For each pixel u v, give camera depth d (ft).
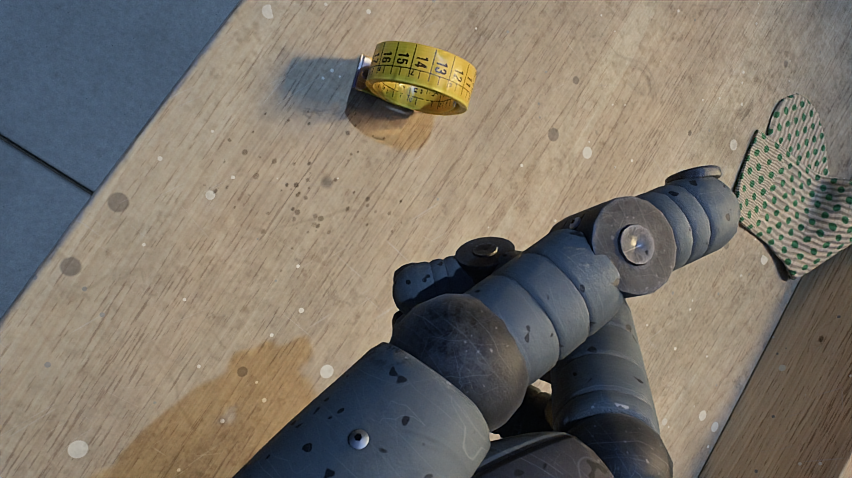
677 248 0.348
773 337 1.768
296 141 1.108
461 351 0.285
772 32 1.638
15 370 0.951
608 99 1.412
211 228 1.060
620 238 0.329
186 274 1.050
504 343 0.292
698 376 1.655
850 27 1.791
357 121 1.154
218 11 3.640
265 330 1.121
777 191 1.682
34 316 0.955
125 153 0.992
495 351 0.290
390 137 1.187
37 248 3.362
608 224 0.330
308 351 1.161
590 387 0.323
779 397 1.656
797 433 1.568
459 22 1.225
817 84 1.748
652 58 1.458
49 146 3.335
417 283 0.463
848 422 1.491
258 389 1.127
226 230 1.071
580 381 0.330
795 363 1.676
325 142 1.132
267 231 1.103
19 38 3.216
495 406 0.288
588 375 0.330
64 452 0.994
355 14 1.130
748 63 1.609
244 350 1.108
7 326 0.940
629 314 0.390
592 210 0.341
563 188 1.383
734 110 1.604
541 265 0.320
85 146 3.413
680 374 1.622
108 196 0.984
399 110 1.189
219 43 1.032
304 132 1.113
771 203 1.684
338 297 1.176
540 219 1.364
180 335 1.056
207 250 1.061
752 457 1.619
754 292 1.721
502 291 0.311
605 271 0.322
